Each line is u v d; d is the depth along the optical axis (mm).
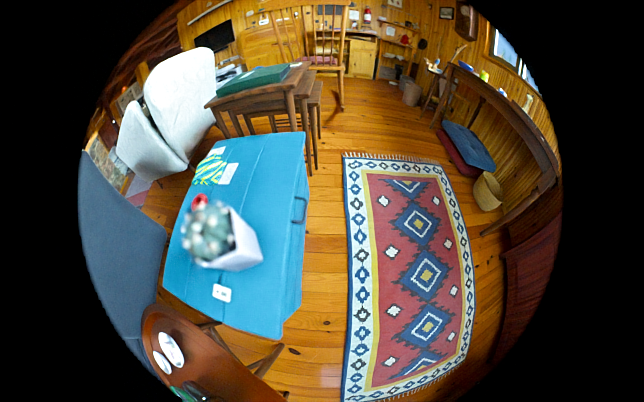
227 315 198
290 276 357
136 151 388
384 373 281
